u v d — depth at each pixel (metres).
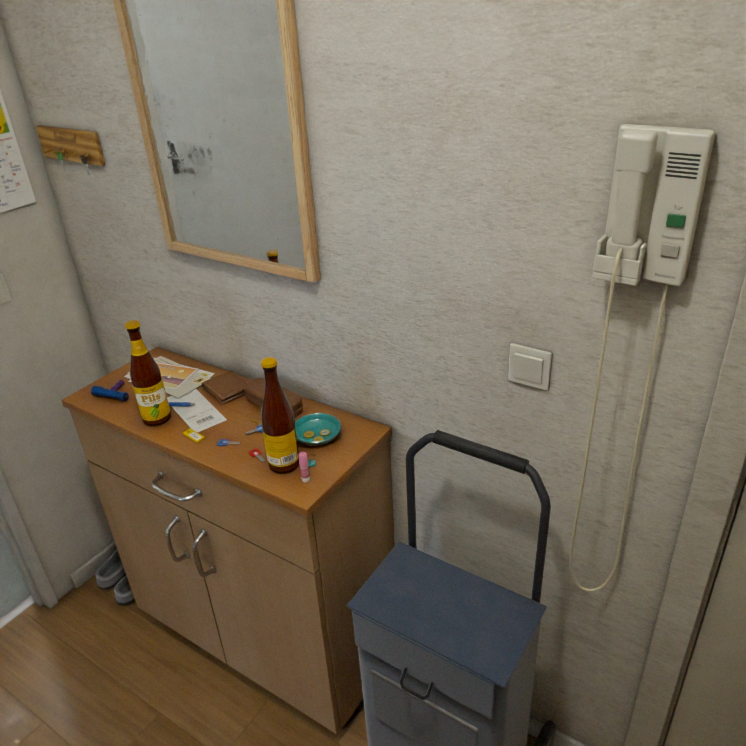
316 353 1.561
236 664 1.878
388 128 1.183
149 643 2.067
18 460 1.980
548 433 1.297
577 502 1.336
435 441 1.316
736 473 1.104
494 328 1.254
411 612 1.335
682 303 1.039
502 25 0.997
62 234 1.916
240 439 1.517
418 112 1.137
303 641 1.588
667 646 1.361
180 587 1.847
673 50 0.891
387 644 1.329
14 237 1.803
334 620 1.549
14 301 1.847
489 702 1.226
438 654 1.252
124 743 1.800
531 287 1.171
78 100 1.616
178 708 1.878
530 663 1.346
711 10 0.849
